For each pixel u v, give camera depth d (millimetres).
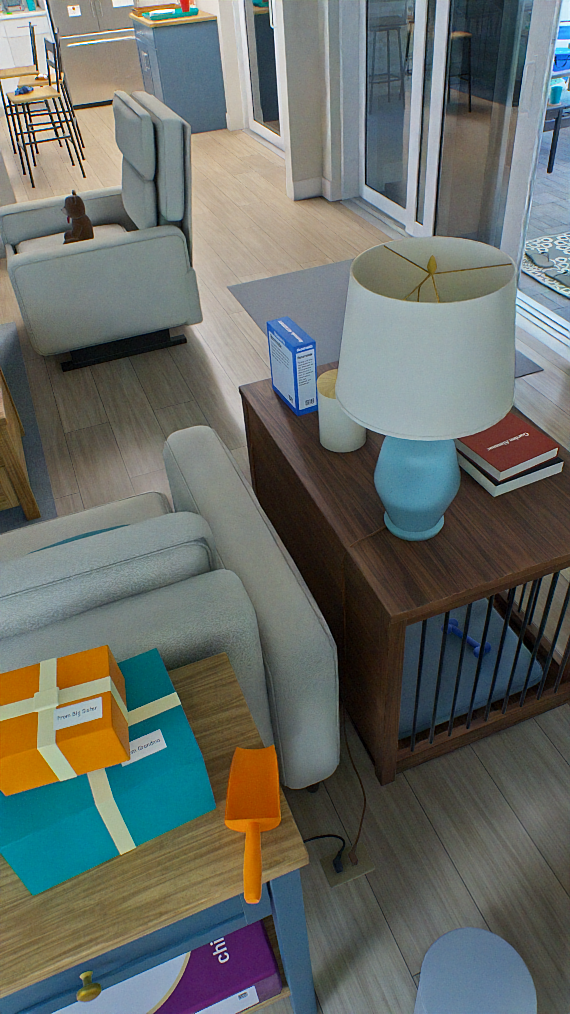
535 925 1562
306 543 1852
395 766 1780
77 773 898
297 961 1225
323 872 1672
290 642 1403
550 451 1631
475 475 1652
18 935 901
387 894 1628
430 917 1586
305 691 1430
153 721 962
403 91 7012
